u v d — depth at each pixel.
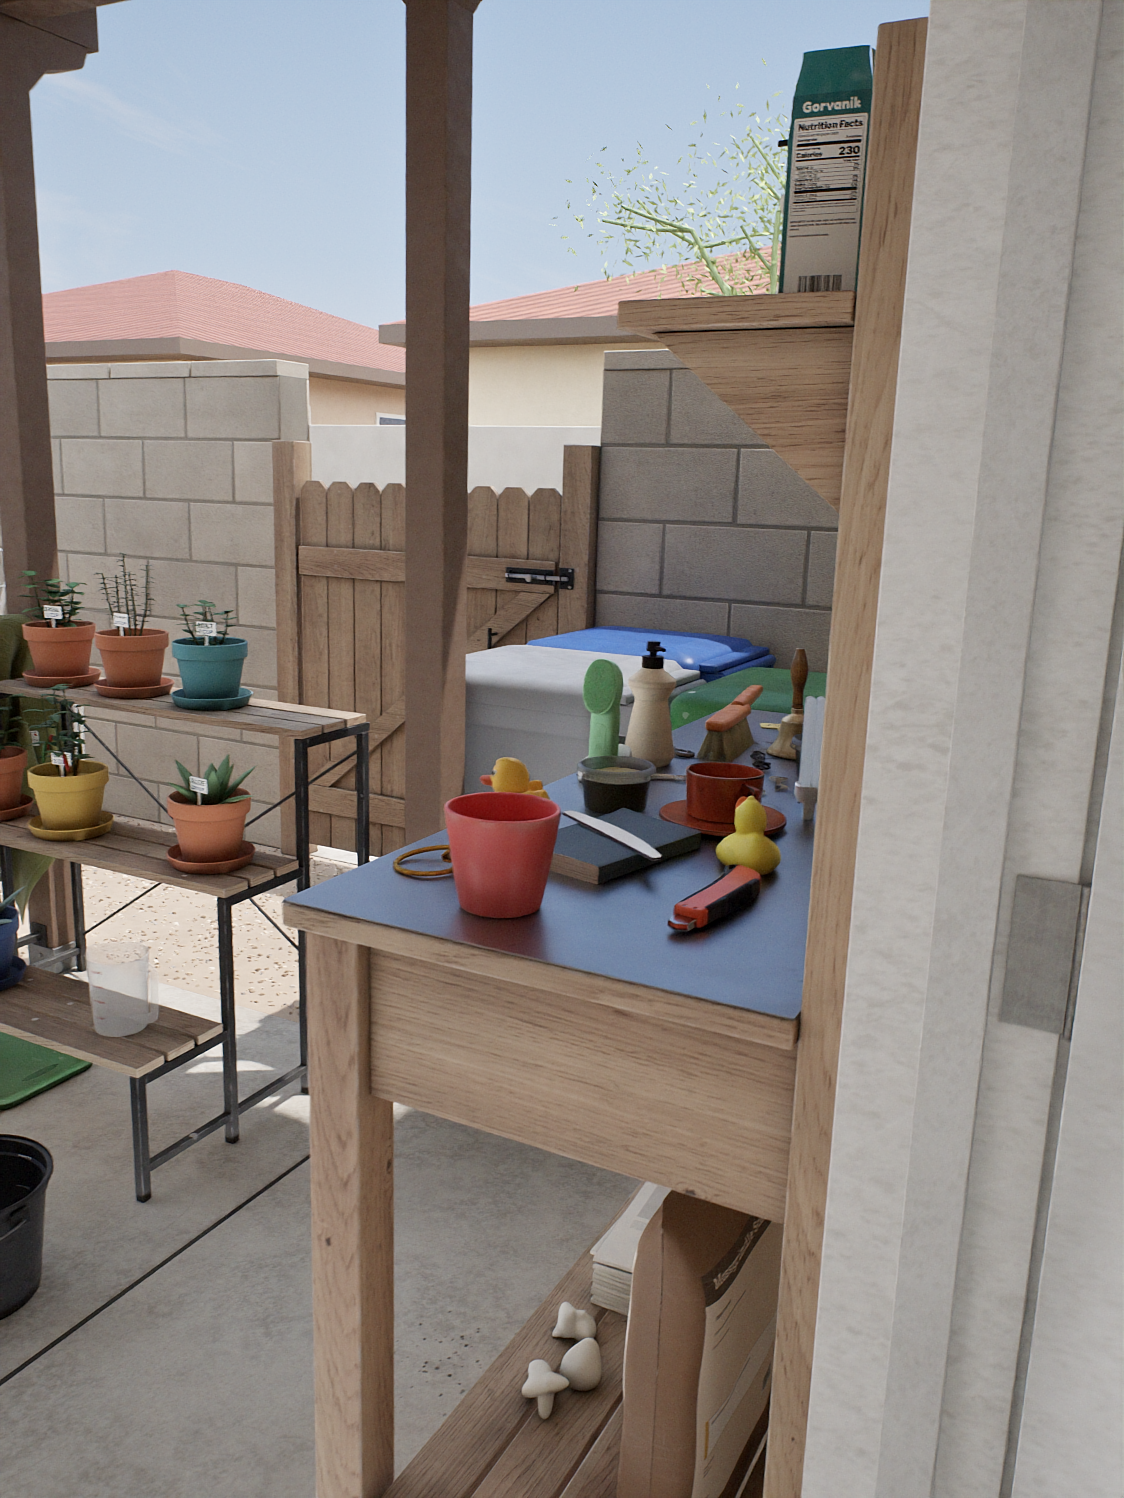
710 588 3.263
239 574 4.030
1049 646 0.641
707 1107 0.982
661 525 3.297
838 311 0.804
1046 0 0.579
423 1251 2.021
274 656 4.023
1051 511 0.629
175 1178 2.208
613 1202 2.174
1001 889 0.672
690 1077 0.984
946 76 0.615
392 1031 1.125
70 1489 1.531
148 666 2.637
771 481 3.132
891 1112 0.730
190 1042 2.183
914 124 0.762
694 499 3.238
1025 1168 0.698
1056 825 0.656
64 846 2.433
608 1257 1.524
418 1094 1.124
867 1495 0.786
